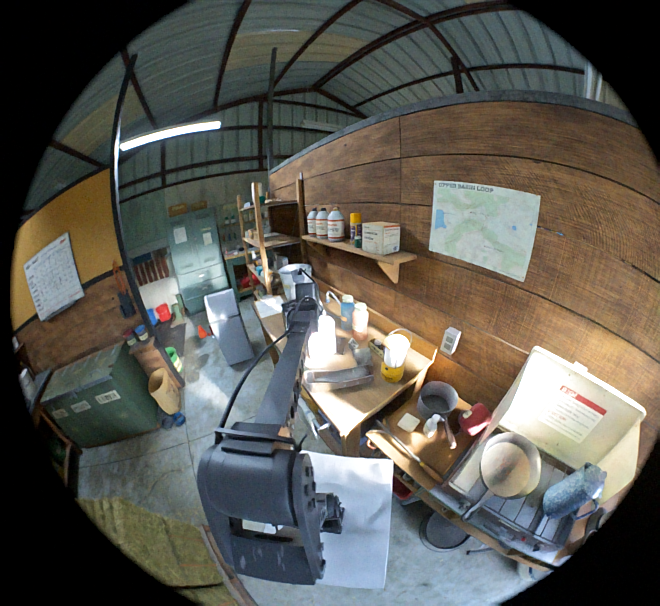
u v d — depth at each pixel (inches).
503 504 10.57
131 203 74.43
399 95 113.78
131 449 30.52
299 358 11.30
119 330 41.74
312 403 50.78
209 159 102.32
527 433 18.23
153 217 90.89
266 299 62.42
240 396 66.18
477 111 15.82
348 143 37.50
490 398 28.33
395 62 73.81
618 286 8.58
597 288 11.43
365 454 42.45
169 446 39.44
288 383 8.91
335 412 28.30
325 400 30.39
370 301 49.63
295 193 65.10
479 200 22.15
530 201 16.33
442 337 34.98
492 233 22.37
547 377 17.00
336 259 56.29
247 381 73.48
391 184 33.42
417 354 39.53
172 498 23.60
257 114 105.55
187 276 110.16
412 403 31.50
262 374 77.70
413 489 26.41
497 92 11.80
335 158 42.73
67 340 22.41
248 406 62.53
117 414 30.26
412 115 23.71
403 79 91.32
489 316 26.32
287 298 62.26
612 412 7.10
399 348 29.79
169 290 116.65
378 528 12.46
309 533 2.82
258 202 53.13
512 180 17.21
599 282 11.05
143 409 39.22
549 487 9.04
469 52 41.35
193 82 43.08
